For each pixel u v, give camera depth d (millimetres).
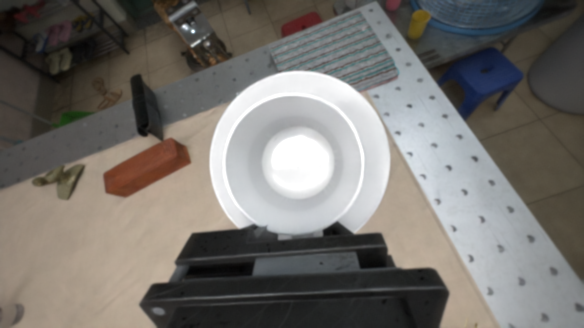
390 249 404
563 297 341
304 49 567
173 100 622
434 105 481
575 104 1198
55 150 639
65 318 469
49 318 475
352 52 536
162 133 572
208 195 505
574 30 1094
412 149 458
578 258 1045
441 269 380
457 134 452
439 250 390
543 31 1458
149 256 481
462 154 437
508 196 399
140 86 552
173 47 2063
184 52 1938
